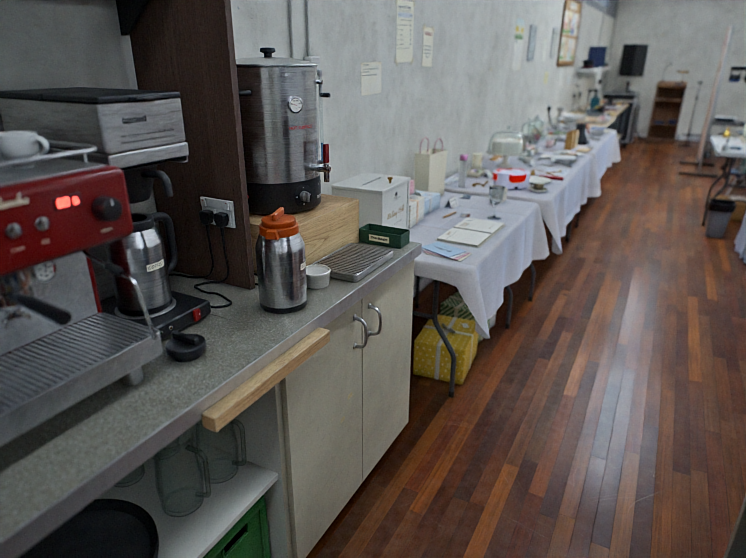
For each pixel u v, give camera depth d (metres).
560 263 4.293
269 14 1.922
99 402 1.045
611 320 3.369
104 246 1.343
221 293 1.524
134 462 0.932
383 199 2.259
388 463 2.179
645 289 3.821
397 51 2.828
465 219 2.743
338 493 1.771
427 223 2.721
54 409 0.904
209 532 1.287
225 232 1.514
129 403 1.042
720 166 8.137
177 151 1.206
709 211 4.877
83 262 1.095
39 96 1.098
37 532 0.792
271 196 1.643
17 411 0.848
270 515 1.554
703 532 1.870
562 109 5.923
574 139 4.936
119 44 1.435
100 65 1.399
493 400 2.581
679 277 4.032
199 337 1.220
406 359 2.101
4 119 1.179
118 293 1.270
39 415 0.882
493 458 2.209
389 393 2.009
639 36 10.504
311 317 1.388
